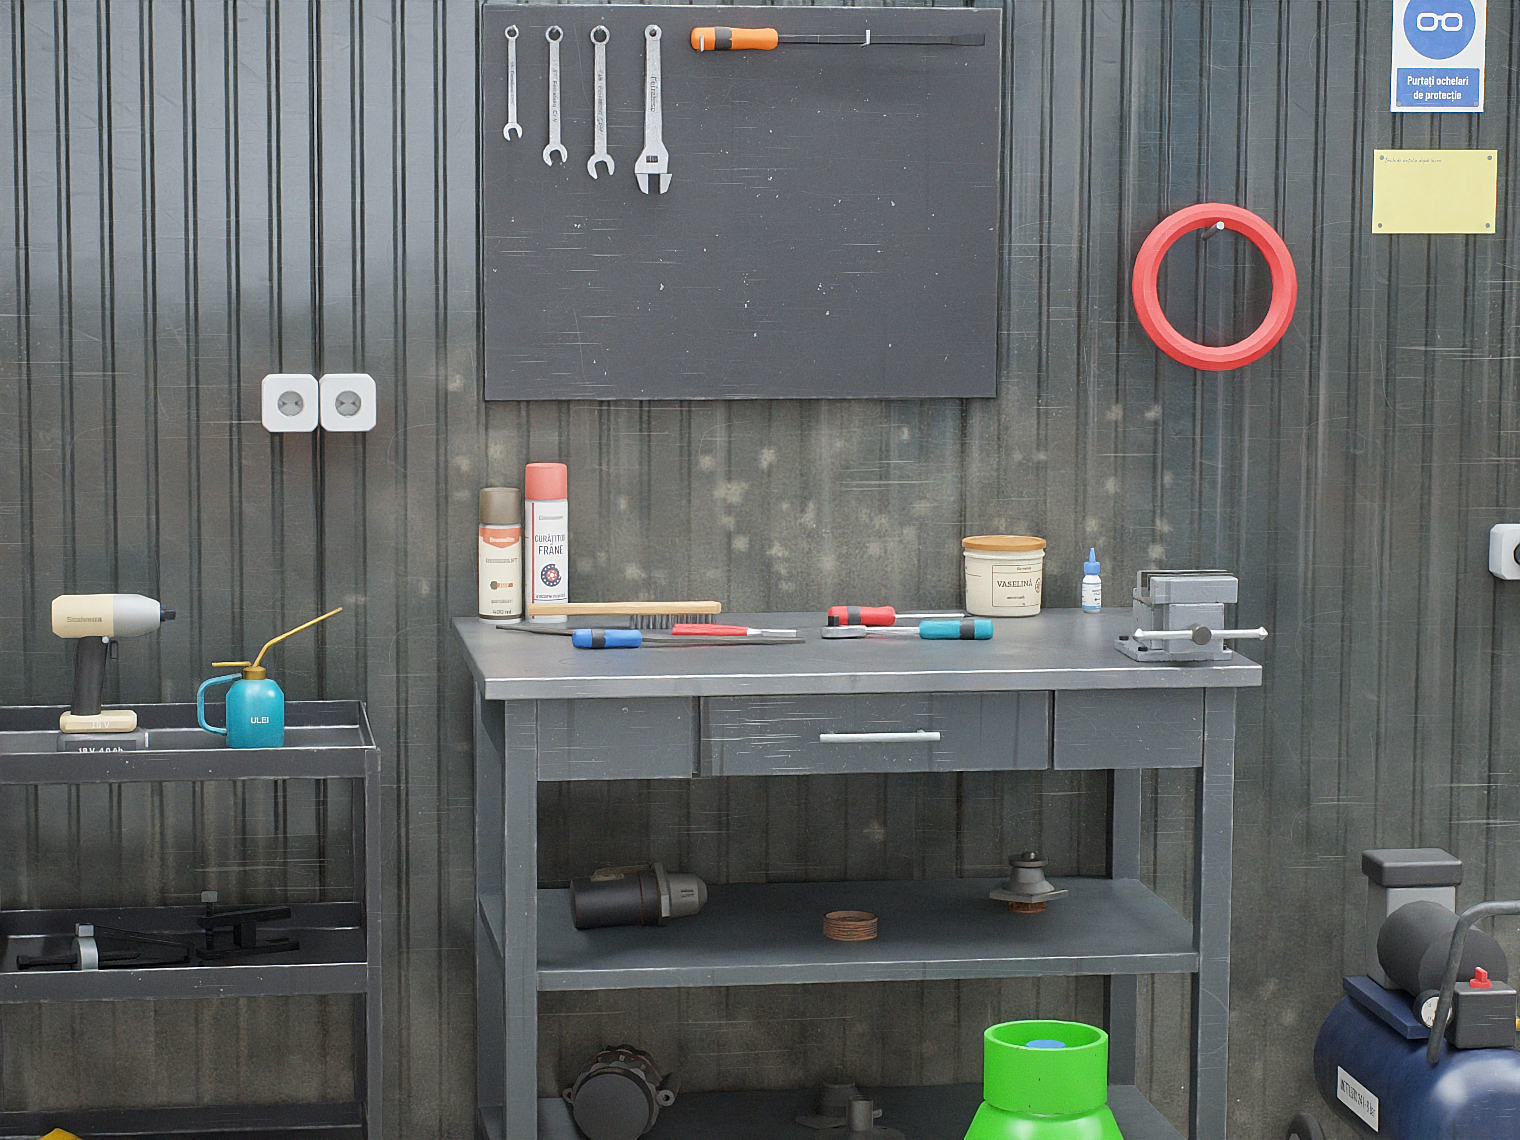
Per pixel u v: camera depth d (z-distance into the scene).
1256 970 6.146
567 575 5.823
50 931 5.790
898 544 5.973
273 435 5.810
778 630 5.659
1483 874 6.182
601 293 5.845
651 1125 5.674
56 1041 5.875
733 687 5.298
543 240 5.822
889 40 5.837
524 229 5.815
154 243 5.748
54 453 5.765
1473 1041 5.565
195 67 5.725
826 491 5.946
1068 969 5.457
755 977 5.391
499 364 5.835
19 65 5.687
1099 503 6.013
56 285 5.735
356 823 5.843
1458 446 6.088
